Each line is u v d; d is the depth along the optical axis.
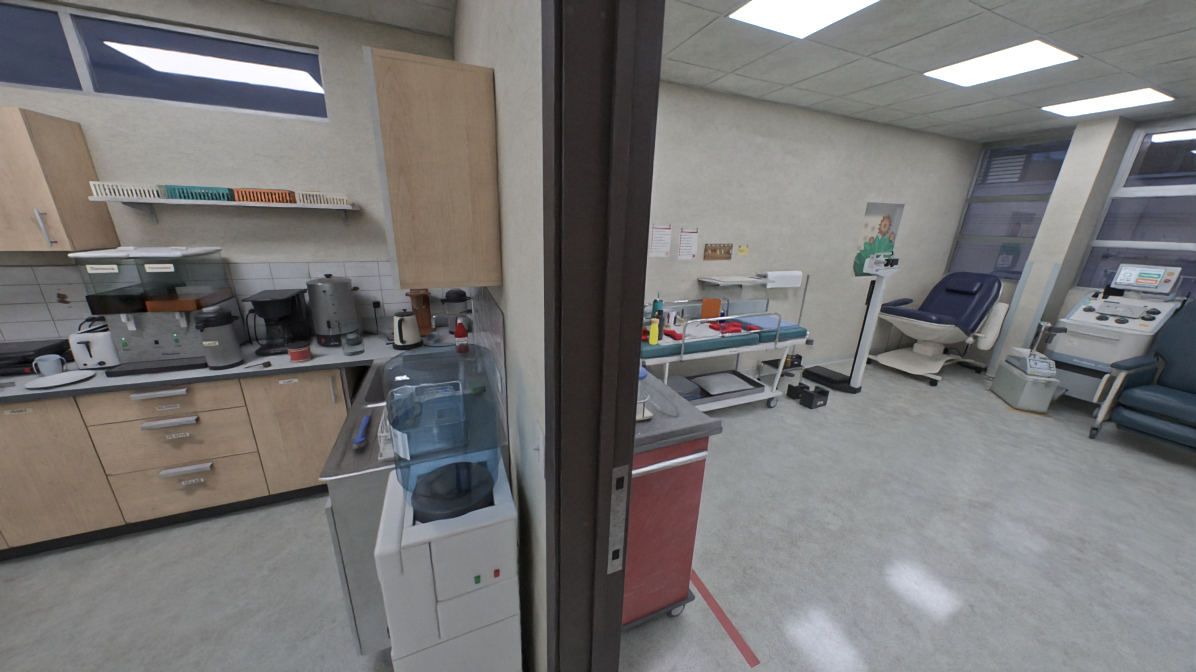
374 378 1.897
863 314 4.737
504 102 0.915
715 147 3.258
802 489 2.445
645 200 0.602
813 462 2.728
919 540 2.072
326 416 2.121
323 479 1.146
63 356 1.918
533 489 0.971
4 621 1.548
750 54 2.437
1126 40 2.146
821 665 1.469
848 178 3.978
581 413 0.668
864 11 1.922
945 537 2.097
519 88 0.752
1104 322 3.516
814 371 4.158
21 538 1.762
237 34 2.002
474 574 0.943
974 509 2.315
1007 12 1.900
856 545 2.026
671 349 2.827
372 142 2.320
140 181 1.987
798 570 1.869
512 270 1.002
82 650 1.454
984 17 1.949
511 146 0.877
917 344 4.543
